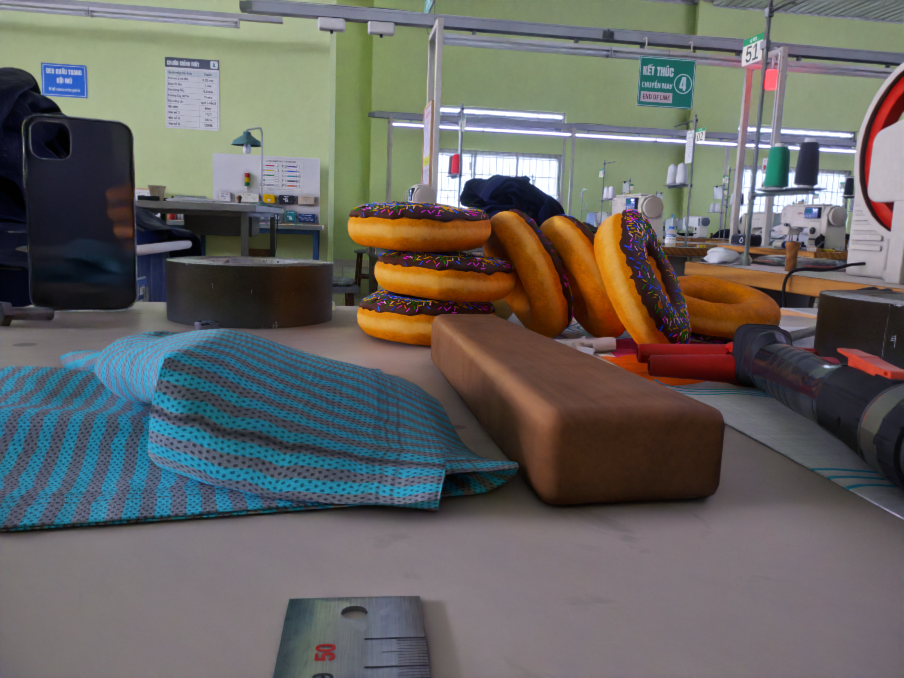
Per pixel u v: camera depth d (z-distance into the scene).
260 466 0.224
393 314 0.516
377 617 0.164
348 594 0.176
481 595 0.178
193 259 0.621
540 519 0.225
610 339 0.520
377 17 4.969
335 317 0.659
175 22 6.445
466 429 0.320
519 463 0.254
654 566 0.197
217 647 0.152
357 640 0.155
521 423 0.252
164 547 0.197
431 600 0.175
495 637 0.160
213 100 7.215
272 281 0.576
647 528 0.222
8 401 0.301
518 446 0.255
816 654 0.158
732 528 0.224
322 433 0.237
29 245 0.606
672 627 0.167
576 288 0.594
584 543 0.209
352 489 0.222
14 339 0.490
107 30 6.983
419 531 0.213
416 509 0.229
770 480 0.269
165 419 0.226
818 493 0.257
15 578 0.177
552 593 0.180
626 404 0.239
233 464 0.223
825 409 0.294
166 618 0.162
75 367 0.374
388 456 0.236
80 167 0.615
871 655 0.159
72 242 0.620
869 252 1.665
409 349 0.511
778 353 0.366
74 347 0.470
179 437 0.225
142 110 7.134
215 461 0.224
